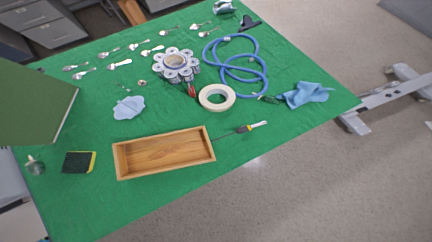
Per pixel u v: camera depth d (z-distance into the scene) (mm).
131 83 556
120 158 444
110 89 550
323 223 1159
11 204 497
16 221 541
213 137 496
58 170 471
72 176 465
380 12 1760
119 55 592
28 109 405
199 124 509
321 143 1333
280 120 511
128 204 442
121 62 583
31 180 463
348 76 1522
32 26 1280
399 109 1418
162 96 540
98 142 495
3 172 440
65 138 499
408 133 1352
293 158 1299
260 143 489
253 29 623
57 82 466
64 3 1674
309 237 1134
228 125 507
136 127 508
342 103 526
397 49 1610
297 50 592
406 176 1250
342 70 1543
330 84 548
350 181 1243
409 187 1226
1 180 425
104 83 557
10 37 1437
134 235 1147
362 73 1531
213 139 493
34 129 426
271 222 1164
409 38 1650
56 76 567
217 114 519
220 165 471
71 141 496
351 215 1173
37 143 439
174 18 644
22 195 486
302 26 1711
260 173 1266
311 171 1267
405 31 1678
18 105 383
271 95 537
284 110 521
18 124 389
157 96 540
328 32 1683
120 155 449
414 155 1297
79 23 1640
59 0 1589
